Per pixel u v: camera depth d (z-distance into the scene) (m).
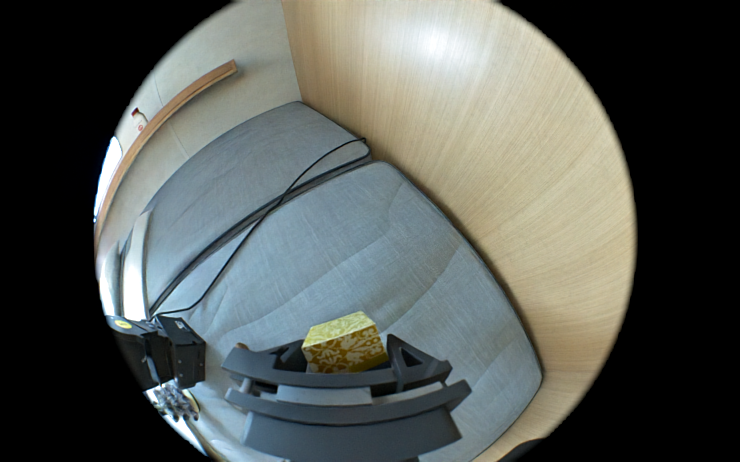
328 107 0.414
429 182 0.286
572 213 0.074
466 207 0.239
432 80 0.141
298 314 0.173
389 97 0.224
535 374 0.108
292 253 0.208
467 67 0.089
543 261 0.135
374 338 0.088
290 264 0.200
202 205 0.236
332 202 0.248
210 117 0.331
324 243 0.216
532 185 0.117
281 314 0.170
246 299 0.173
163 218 0.214
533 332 0.168
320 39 0.189
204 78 0.140
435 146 0.223
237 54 0.183
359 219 0.235
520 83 0.054
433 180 0.274
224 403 0.083
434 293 0.195
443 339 0.166
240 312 0.163
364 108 0.297
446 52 0.089
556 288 0.115
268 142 0.324
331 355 0.079
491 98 0.099
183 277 0.174
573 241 0.080
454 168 0.218
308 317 0.172
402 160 0.314
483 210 0.210
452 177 0.232
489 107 0.110
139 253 0.132
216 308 0.159
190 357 0.085
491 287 0.198
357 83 0.252
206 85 0.169
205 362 0.111
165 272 0.162
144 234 0.164
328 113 0.440
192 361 0.085
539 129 0.072
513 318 0.174
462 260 0.217
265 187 0.261
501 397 0.104
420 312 0.183
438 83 0.138
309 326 0.168
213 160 0.304
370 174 0.278
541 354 0.139
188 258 0.191
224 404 0.081
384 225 0.234
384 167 0.290
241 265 0.195
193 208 0.231
